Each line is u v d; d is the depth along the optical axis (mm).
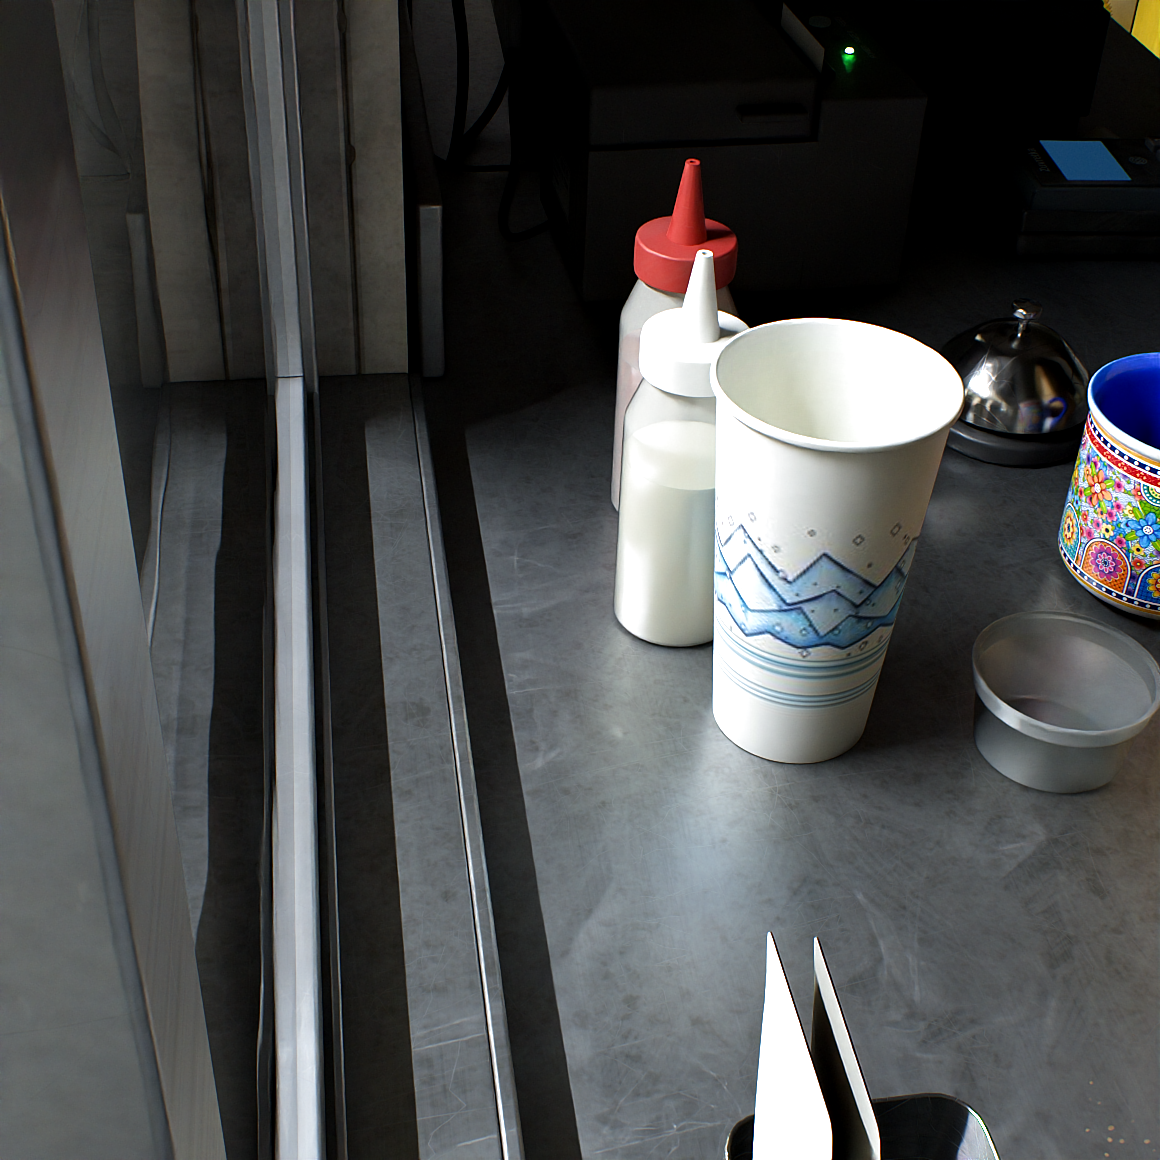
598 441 856
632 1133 532
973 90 1153
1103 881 626
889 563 611
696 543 692
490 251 1023
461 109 1031
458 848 596
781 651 633
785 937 599
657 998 575
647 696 700
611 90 891
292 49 726
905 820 648
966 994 581
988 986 584
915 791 661
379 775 624
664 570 701
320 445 791
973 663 725
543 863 623
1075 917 611
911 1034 567
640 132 908
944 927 605
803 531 595
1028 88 1156
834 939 599
